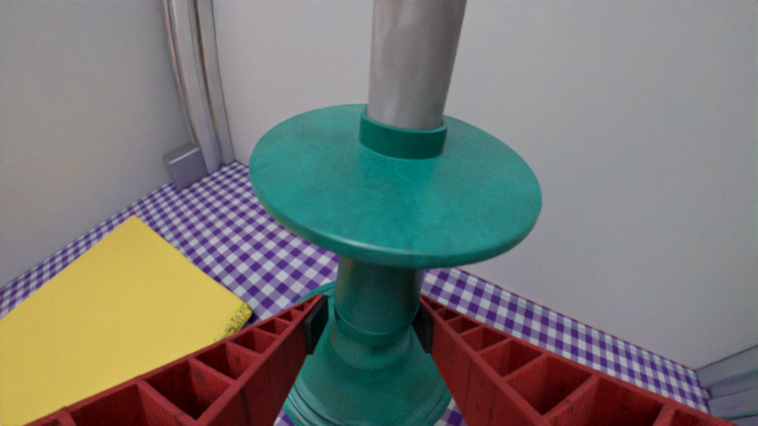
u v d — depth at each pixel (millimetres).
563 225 109
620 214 86
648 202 74
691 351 78
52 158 105
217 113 218
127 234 144
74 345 70
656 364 90
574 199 99
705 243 59
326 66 137
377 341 63
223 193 216
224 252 161
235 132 237
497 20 78
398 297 52
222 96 215
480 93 102
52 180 109
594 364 101
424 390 95
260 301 135
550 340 120
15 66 62
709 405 57
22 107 75
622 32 52
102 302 96
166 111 192
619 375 92
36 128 88
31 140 87
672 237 71
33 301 77
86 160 133
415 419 83
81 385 58
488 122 107
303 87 156
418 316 71
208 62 182
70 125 112
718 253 56
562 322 129
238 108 211
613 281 101
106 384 64
